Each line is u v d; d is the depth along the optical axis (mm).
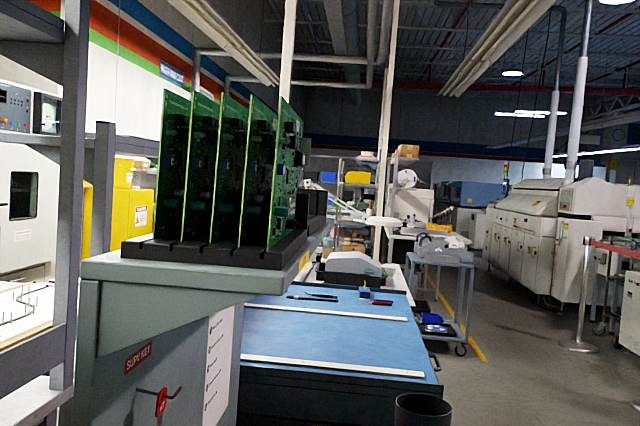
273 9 14299
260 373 1124
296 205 654
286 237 551
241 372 1127
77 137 1127
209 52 7931
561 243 6497
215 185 461
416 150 5192
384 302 1830
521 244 7450
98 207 1269
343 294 1963
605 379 4316
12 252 4001
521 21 4633
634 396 3997
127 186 5539
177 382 633
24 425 1027
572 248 6301
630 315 4981
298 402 1122
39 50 1133
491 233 9188
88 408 428
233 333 908
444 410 922
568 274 6321
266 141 488
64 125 1119
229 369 898
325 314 1654
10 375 972
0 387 948
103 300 425
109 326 426
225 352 859
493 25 4794
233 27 10609
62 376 1150
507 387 3964
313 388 1118
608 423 3480
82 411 429
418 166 7345
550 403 3729
